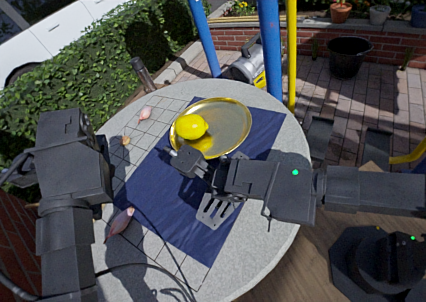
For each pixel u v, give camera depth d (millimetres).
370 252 406
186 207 489
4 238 587
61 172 183
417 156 814
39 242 162
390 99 1367
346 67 1491
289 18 676
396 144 1149
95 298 155
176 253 426
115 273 427
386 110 1319
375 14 1365
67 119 210
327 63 1800
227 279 370
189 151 359
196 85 803
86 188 181
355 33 1552
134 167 616
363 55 1392
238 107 644
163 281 395
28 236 716
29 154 187
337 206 199
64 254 157
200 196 498
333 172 215
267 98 653
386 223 495
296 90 1676
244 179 251
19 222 771
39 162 182
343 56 1410
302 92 1644
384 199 178
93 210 271
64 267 153
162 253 433
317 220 555
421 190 167
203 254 410
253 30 2027
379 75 1542
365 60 1674
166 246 441
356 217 528
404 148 1119
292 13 659
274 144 538
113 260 447
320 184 204
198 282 379
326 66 1777
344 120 1366
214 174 309
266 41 774
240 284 359
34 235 760
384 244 375
